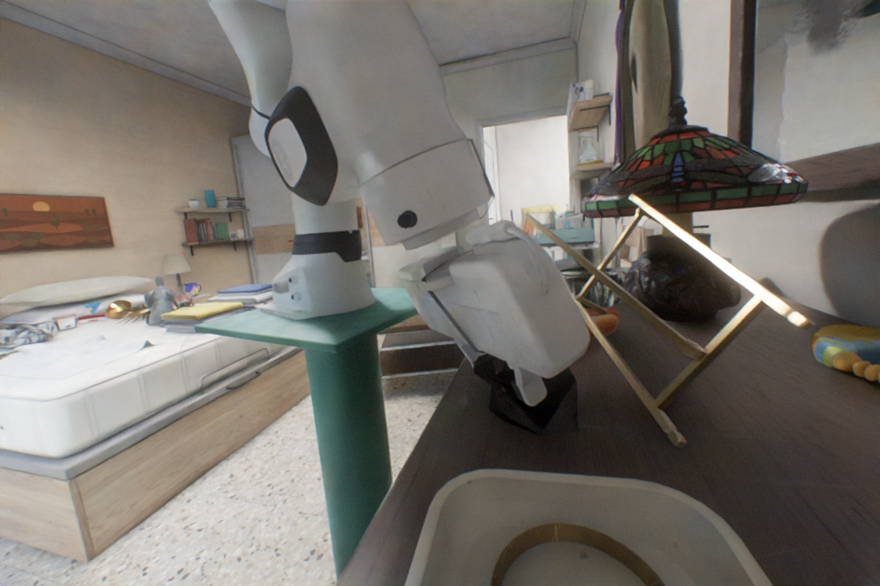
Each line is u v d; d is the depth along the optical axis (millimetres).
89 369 1354
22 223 2398
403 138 221
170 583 1078
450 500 177
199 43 3007
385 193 231
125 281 2547
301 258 615
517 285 188
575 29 3263
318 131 249
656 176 415
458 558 159
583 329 198
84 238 2716
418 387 2241
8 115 2374
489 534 171
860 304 432
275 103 573
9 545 1271
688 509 159
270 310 650
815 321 437
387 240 252
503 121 3771
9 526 1275
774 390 290
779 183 369
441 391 2162
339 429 633
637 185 425
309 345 467
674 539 158
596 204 470
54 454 1153
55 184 2588
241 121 4211
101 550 1201
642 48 978
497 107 3775
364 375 641
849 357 300
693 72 876
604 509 174
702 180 384
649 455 226
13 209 2360
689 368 244
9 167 2369
